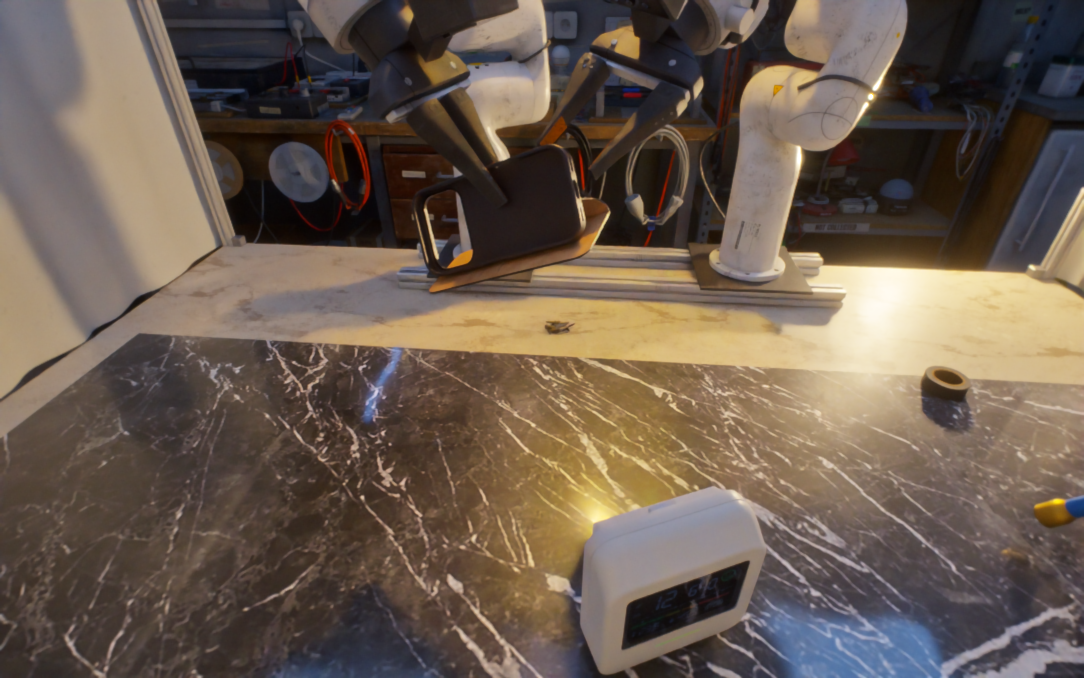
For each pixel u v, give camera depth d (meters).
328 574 0.504
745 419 0.679
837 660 0.440
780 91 0.757
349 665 0.438
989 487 0.589
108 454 0.632
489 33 0.790
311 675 0.432
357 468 0.613
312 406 0.701
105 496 0.581
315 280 0.994
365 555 0.521
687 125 1.524
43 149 0.757
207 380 0.747
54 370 0.768
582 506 0.569
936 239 2.119
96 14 0.834
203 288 0.969
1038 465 0.615
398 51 0.399
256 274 1.014
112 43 0.863
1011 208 1.788
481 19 0.361
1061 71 1.720
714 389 0.729
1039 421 0.675
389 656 0.444
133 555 0.521
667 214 1.579
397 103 0.384
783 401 0.708
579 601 0.482
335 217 2.497
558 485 0.592
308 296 0.944
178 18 2.094
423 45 0.394
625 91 1.606
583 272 1.018
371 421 0.678
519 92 0.834
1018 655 0.443
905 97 1.919
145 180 0.928
